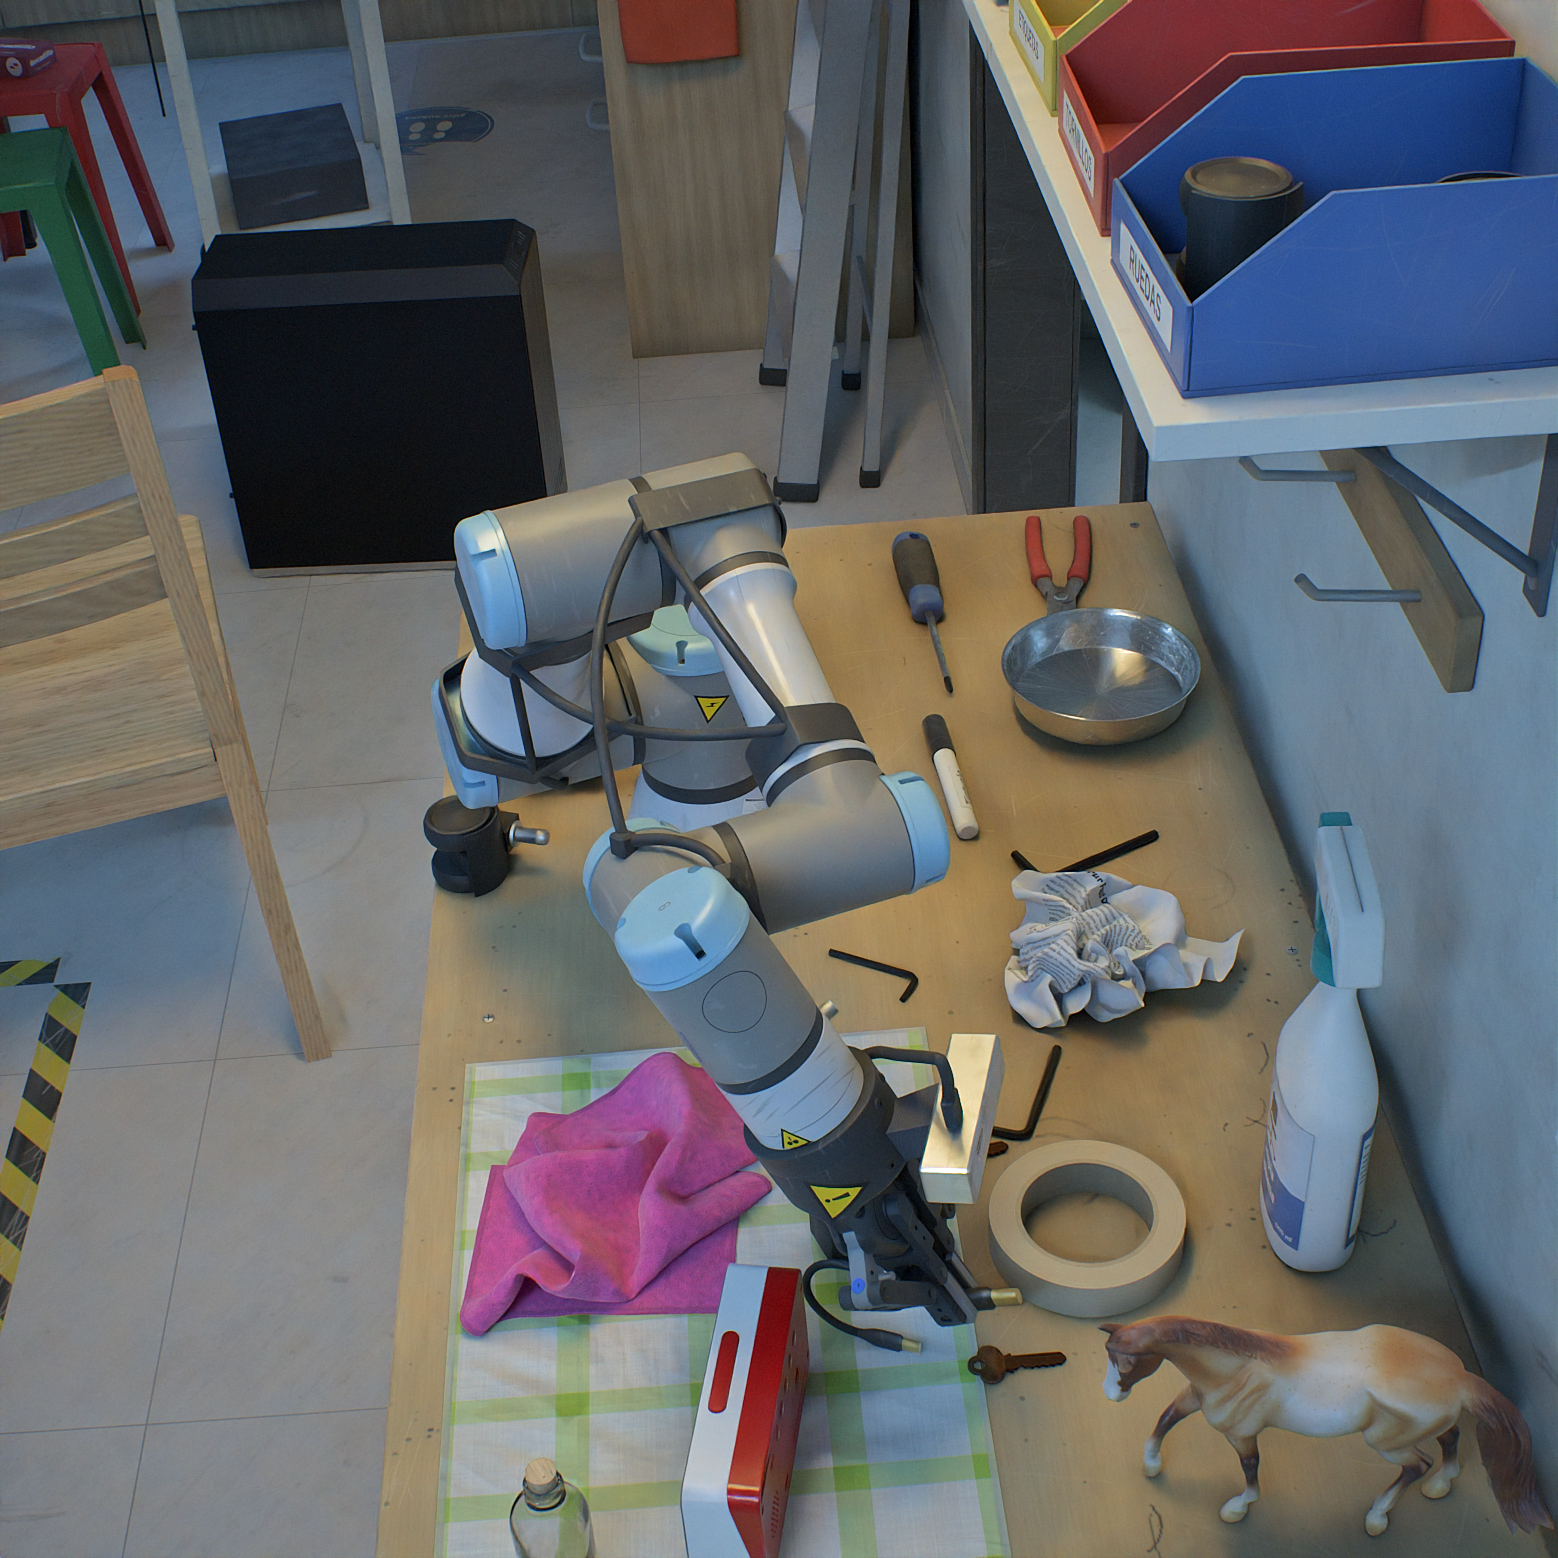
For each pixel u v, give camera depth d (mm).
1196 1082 1370
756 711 1180
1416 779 1296
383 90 3863
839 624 1803
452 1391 1210
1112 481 3543
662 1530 1132
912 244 4090
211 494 3672
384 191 4112
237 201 3970
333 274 3159
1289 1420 1055
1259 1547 1104
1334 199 859
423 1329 1247
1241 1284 1241
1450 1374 1042
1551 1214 1118
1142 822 1578
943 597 1827
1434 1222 1323
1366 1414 1041
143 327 4213
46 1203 2416
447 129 4957
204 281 3167
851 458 3648
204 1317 2277
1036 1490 1140
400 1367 1226
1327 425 895
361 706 3153
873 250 3886
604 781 1124
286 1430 2158
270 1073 2564
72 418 2007
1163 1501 1130
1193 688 1635
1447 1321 1210
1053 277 3070
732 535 1211
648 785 1510
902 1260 1138
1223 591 1767
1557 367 913
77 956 2748
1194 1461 1148
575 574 1193
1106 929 1423
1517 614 1106
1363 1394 1037
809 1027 1058
